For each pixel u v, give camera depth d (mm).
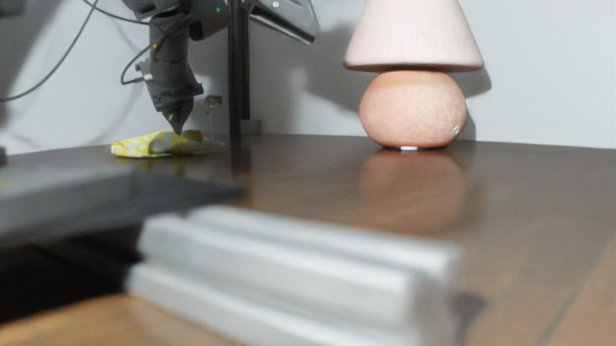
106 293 183
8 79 892
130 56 1103
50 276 200
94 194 155
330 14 1142
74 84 1006
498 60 911
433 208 330
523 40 874
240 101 1320
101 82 1055
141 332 150
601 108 801
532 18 855
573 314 153
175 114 779
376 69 830
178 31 679
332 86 1168
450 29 702
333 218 307
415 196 375
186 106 776
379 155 688
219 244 143
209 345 142
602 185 411
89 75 1031
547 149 772
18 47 898
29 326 150
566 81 835
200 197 182
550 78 853
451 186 418
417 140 747
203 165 607
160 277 167
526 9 859
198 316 155
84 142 1040
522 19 868
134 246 175
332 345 120
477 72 942
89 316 161
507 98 912
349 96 1142
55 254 228
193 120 1260
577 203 335
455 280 125
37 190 134
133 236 173
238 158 681
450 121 738
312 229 151
